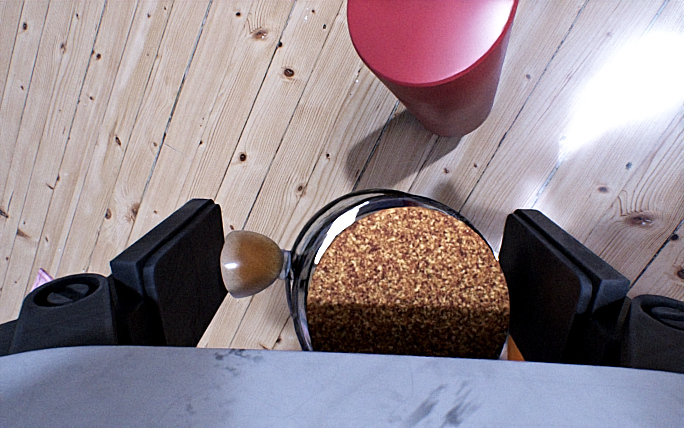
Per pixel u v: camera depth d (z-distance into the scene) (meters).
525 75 0.286
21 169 0.495
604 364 0.065
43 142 0.475
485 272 0.088
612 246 0.278
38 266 0.504
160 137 0.411
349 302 0.086
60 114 0.460
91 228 0.462
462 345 0.087
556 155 0.284
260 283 0.112
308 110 0.349
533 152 0.289
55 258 0.491
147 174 0.423
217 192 0.393
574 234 0.286
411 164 0.322
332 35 0.333
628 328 0.059
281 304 0.381
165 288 0.075
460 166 0.308
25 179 0.494
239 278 0.107
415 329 0.087
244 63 0.366
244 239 0.111
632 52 0.262
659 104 0.260
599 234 0.280
